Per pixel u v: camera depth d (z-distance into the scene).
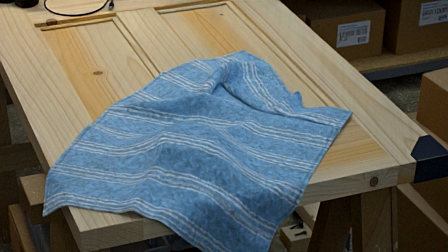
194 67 2.091
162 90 2.022
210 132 1.770
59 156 1.793
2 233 2.869
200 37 2.265
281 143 1.837
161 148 1.737
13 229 2.758
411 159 1.805
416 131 1.891
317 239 2.227
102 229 1.615
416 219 2.315
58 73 2.068
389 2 3.665
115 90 2.042
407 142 1.856
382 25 3.638
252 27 2.300
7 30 2.242
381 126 1.905
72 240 1.795
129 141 1.826
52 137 1.848
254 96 2.007
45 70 2.078
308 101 2.017
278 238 2.923
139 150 1.777
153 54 2.151
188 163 1.713
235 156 1.750
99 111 1.967
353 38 3.617
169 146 1.732
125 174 1.738
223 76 2.050
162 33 2.243
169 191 1.685
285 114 1.916
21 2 2.344
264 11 2.356
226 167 1.704
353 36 3.613
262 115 1.905
